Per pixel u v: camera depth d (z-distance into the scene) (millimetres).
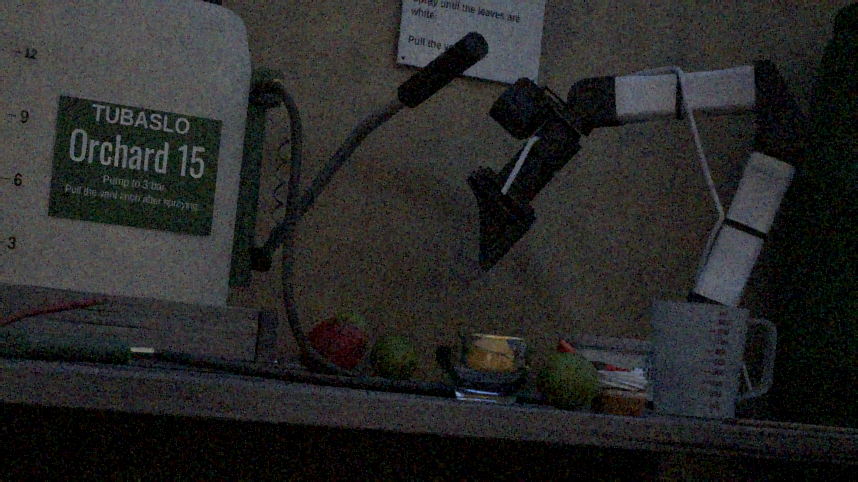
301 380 2219
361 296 2828
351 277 2819
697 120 3122
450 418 2105
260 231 2741
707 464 3169
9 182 2212
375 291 2840
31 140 2219
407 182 2858
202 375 2157
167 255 2307
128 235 2280
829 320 2900
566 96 2991
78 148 2242
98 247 2262
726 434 2299
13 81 2210
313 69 2771
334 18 2784
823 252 2923
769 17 3185
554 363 2242
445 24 2863
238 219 2458
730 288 2639
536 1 2941
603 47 3021
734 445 2306
